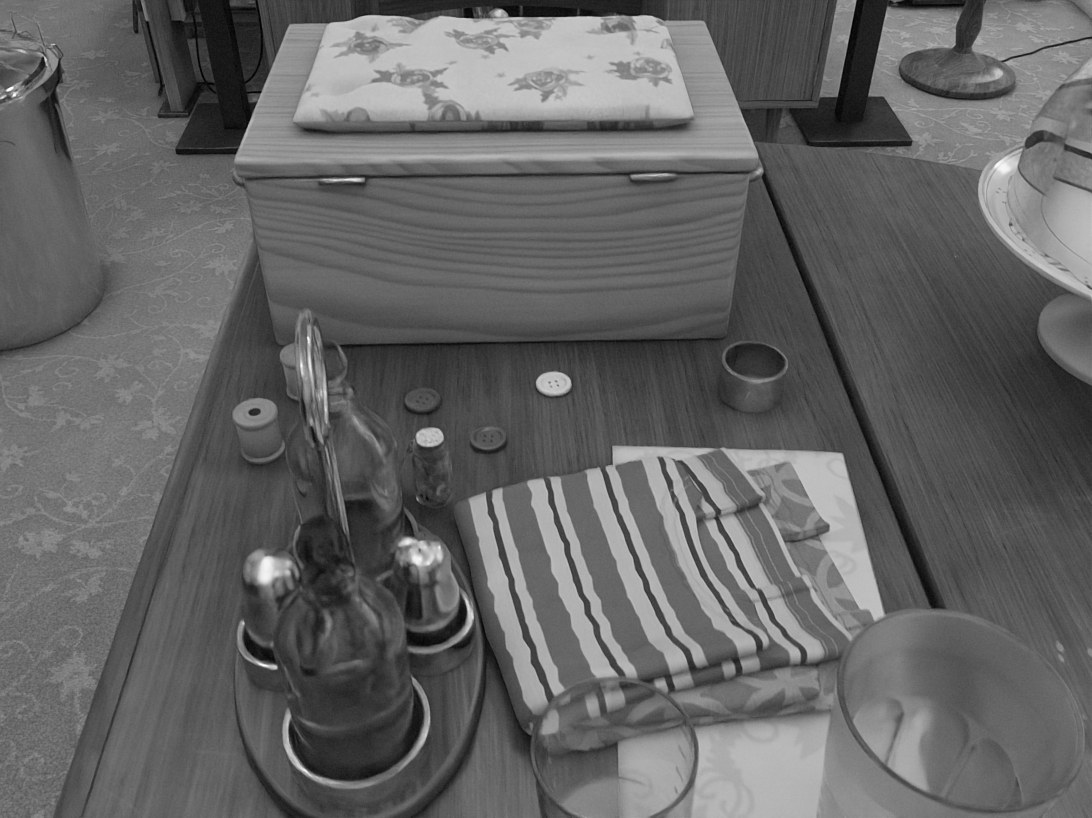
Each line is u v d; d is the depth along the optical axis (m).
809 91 2.416
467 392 0.725
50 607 1.513
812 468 0.665
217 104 2.750
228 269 2.187
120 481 1.709
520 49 0.748
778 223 0.899
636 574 0.575
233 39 2.520
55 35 3.151
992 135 2.674
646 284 0.738
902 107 2.797
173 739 0.520
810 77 2.394
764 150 1.002
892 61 3.031
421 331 0.757
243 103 2.603
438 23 0.784
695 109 0.723
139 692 0.540
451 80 0.708
